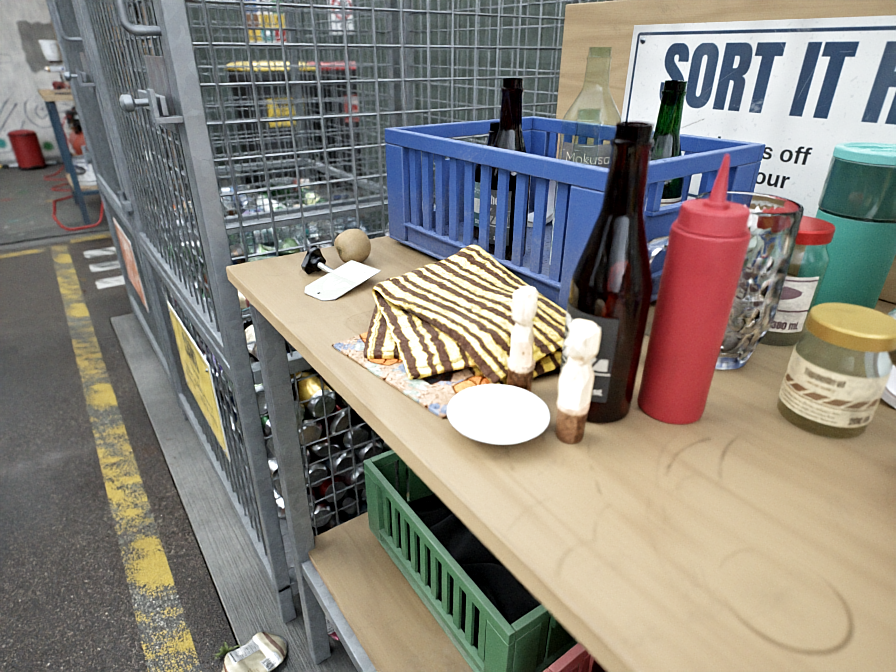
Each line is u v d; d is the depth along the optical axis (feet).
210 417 4.520
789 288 1.779
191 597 4.240
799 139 2.318
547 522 1.172
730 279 1.291
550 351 1.692
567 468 1.324
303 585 3.416
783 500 1.233
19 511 5.019
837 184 1.934
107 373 7.161
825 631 0.954
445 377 1.672
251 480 3.809
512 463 1.339
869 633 0.951
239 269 2.515
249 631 3.994
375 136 9.450
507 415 1.496
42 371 7.201
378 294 2.136
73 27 5.469
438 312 1.837
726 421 1.497
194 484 5.343
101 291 9.592
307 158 9.212
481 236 2.308
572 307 1.398
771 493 1.253
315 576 3.241
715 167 2.061
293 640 3.935
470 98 7.265
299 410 3.456
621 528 1.158
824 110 2.219
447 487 1.277
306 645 3.903
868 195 1.864
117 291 9.596
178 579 4.383
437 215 2.515
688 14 2.557
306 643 3.916
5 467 5.545
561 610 1.023
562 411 1.371
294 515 3.160
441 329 1.780
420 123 8.256
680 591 1.023
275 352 2.699
